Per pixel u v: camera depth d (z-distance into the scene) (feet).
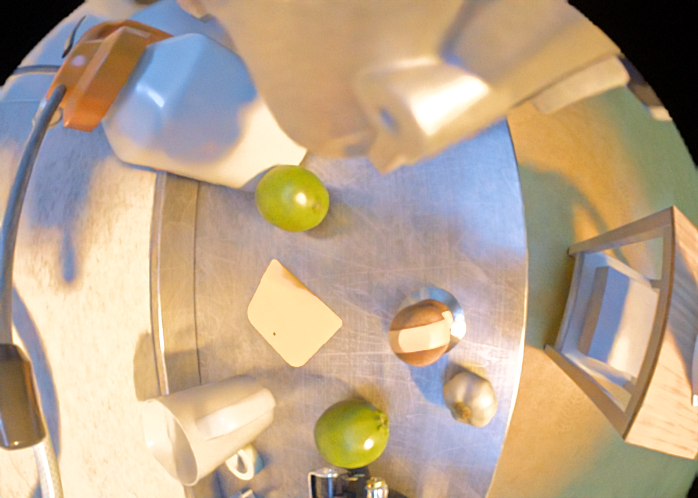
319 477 0.891
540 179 2.427
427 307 0.543
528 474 2.818
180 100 0.430
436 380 0.801
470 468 0.771
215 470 1.331
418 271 0.791
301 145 0.204
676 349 0.552
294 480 1.089
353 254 0.870
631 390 1.640
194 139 0.552
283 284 0.984
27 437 0.185
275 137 0.722
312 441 1.020
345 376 0.929
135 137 0.458
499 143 0.619
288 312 0.987
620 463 2.048
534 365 2.760
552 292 2.579
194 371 1.224
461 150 0.677
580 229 2.285
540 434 2.745
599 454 2.276
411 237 0.786
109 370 1.004
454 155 0.690
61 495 0.479
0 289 0.194
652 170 1.361
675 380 0.549
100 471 0.890
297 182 0.718
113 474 0.953
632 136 1.410
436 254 0.761
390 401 0.871
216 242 1.115
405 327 0.533
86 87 0.261
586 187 2.126
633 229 0.974
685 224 0.406
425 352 0.522
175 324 1.120
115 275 1.014
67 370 0.808
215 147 0.618
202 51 0.386
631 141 1.460
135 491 1.048
